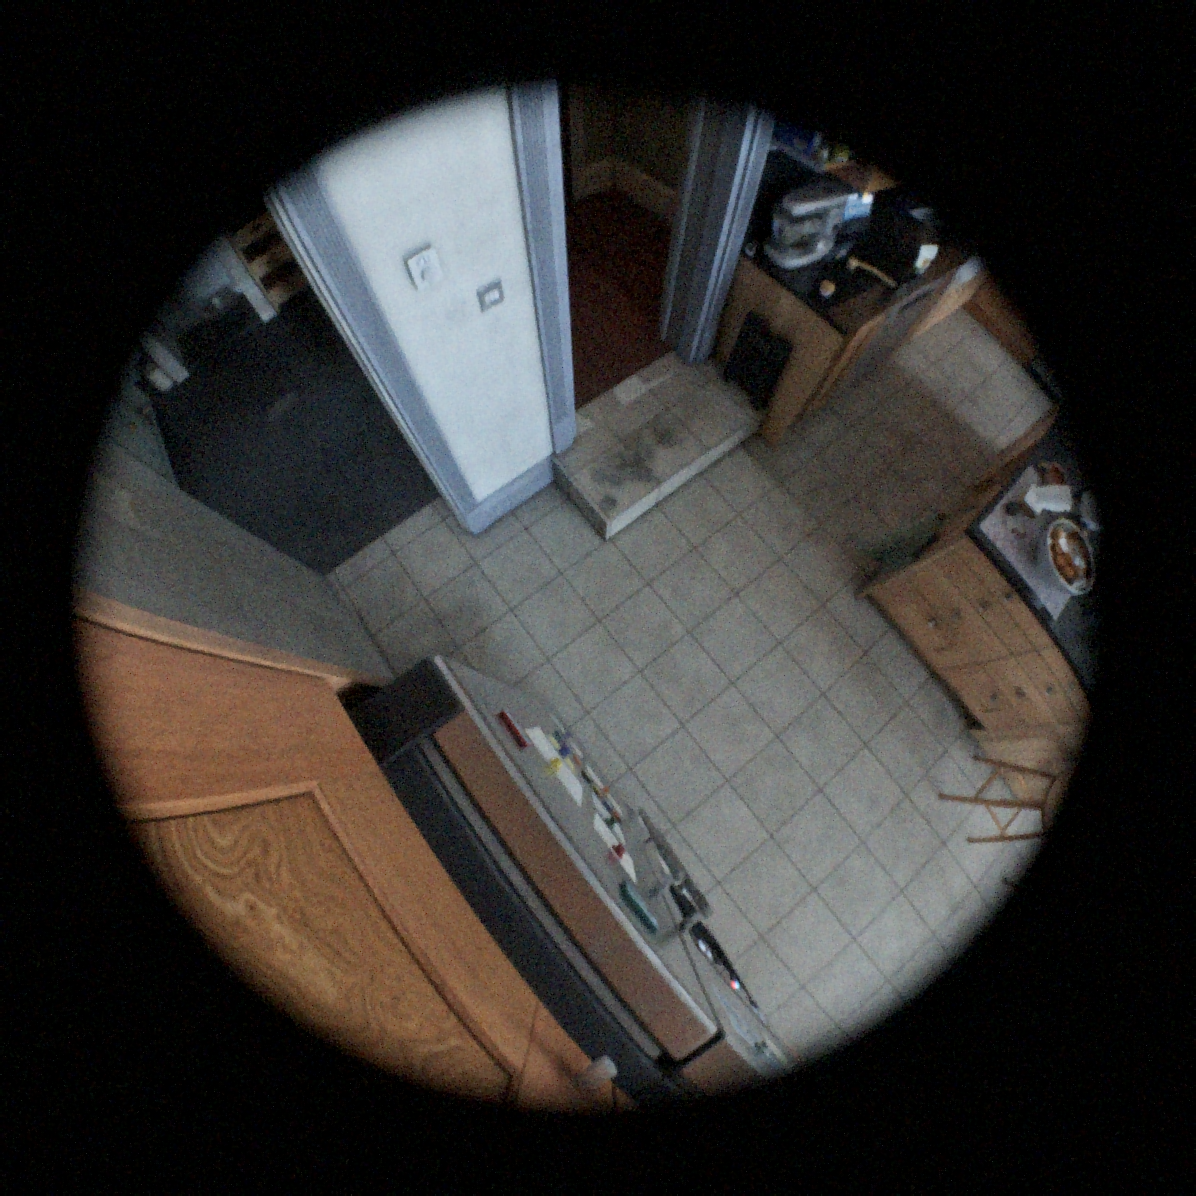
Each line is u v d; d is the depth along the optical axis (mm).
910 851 2000
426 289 1204
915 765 2115
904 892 1946
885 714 2190
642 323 2613
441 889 367
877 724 2177
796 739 2166
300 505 2552
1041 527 1491
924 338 2890
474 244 1178
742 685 2243
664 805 2092
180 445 2705
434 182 964
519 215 1183
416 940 287
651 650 2296
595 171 2827
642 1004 415
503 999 320
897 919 1910
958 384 2777
